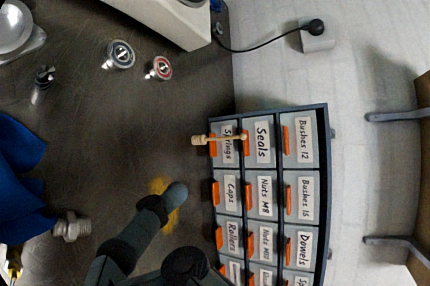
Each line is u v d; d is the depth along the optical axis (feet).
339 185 1.236
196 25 0.753
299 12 1.335
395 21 0.936
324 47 1.215
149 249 0.676
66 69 0.425
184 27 0.724
